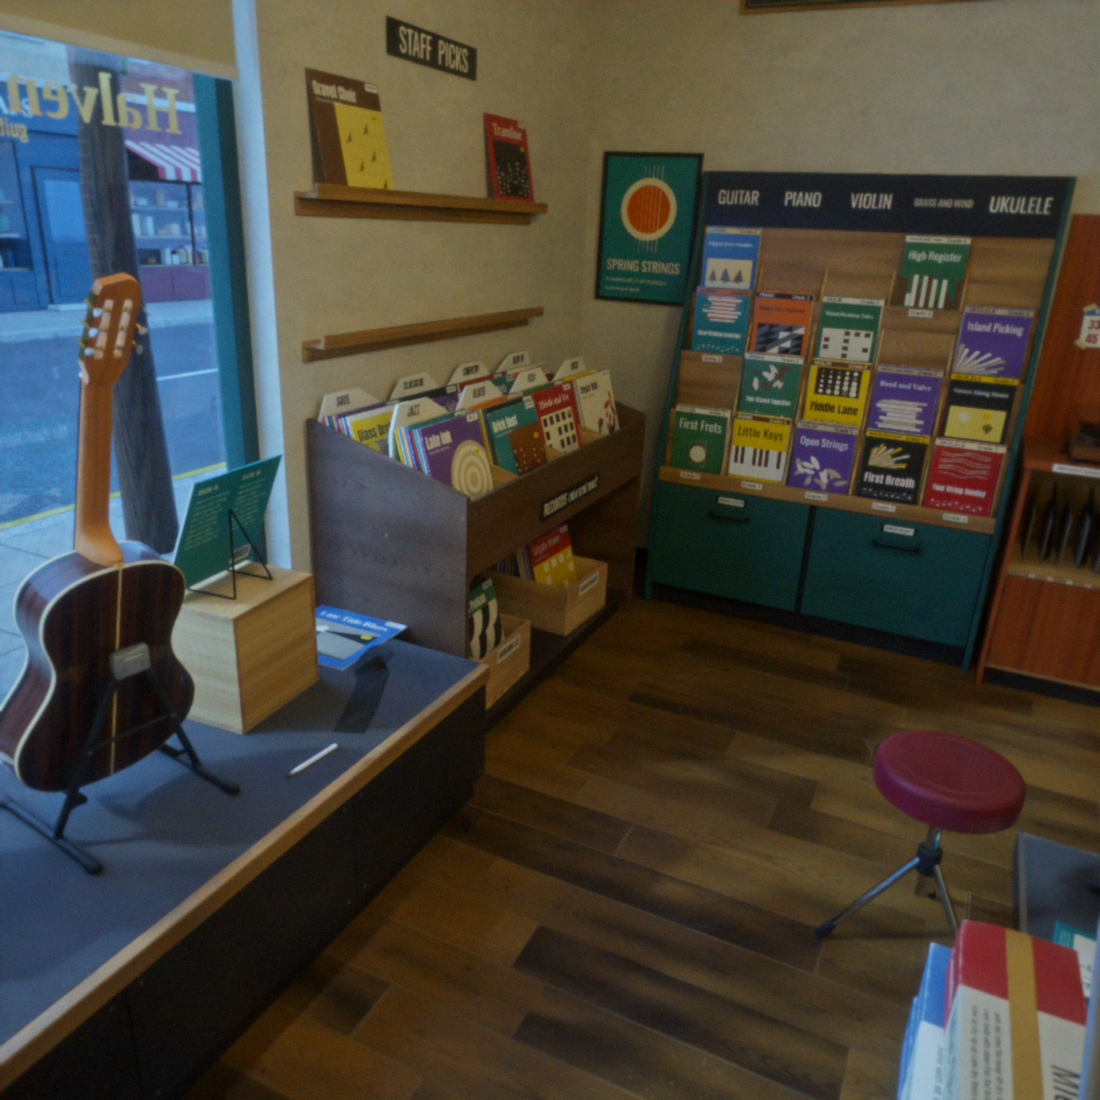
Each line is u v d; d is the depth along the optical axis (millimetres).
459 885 2275
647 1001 1958
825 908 2252
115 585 1594
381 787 2075
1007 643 3322
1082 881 2269
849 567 3603
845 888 2324
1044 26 3145
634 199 3954
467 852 2395
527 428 2973
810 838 2511
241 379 2480
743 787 2728
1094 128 3167
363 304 2758
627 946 2105
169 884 1609
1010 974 1530
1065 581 3171
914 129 3411
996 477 3318
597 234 4084
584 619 3586
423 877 2297
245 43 2212
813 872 2377
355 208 2622
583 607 3552
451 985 1977
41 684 1596
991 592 3570
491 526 2590
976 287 3381
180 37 2039
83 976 1409
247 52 2217
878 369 3454
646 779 2747
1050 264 3235
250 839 1733
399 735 2101
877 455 3473
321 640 2545
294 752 2019
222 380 2500
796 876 2360
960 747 2030
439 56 2856
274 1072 1759
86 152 3724
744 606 3898
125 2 1902
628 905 2233
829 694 3305
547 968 2033
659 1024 1903
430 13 2784
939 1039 1566
